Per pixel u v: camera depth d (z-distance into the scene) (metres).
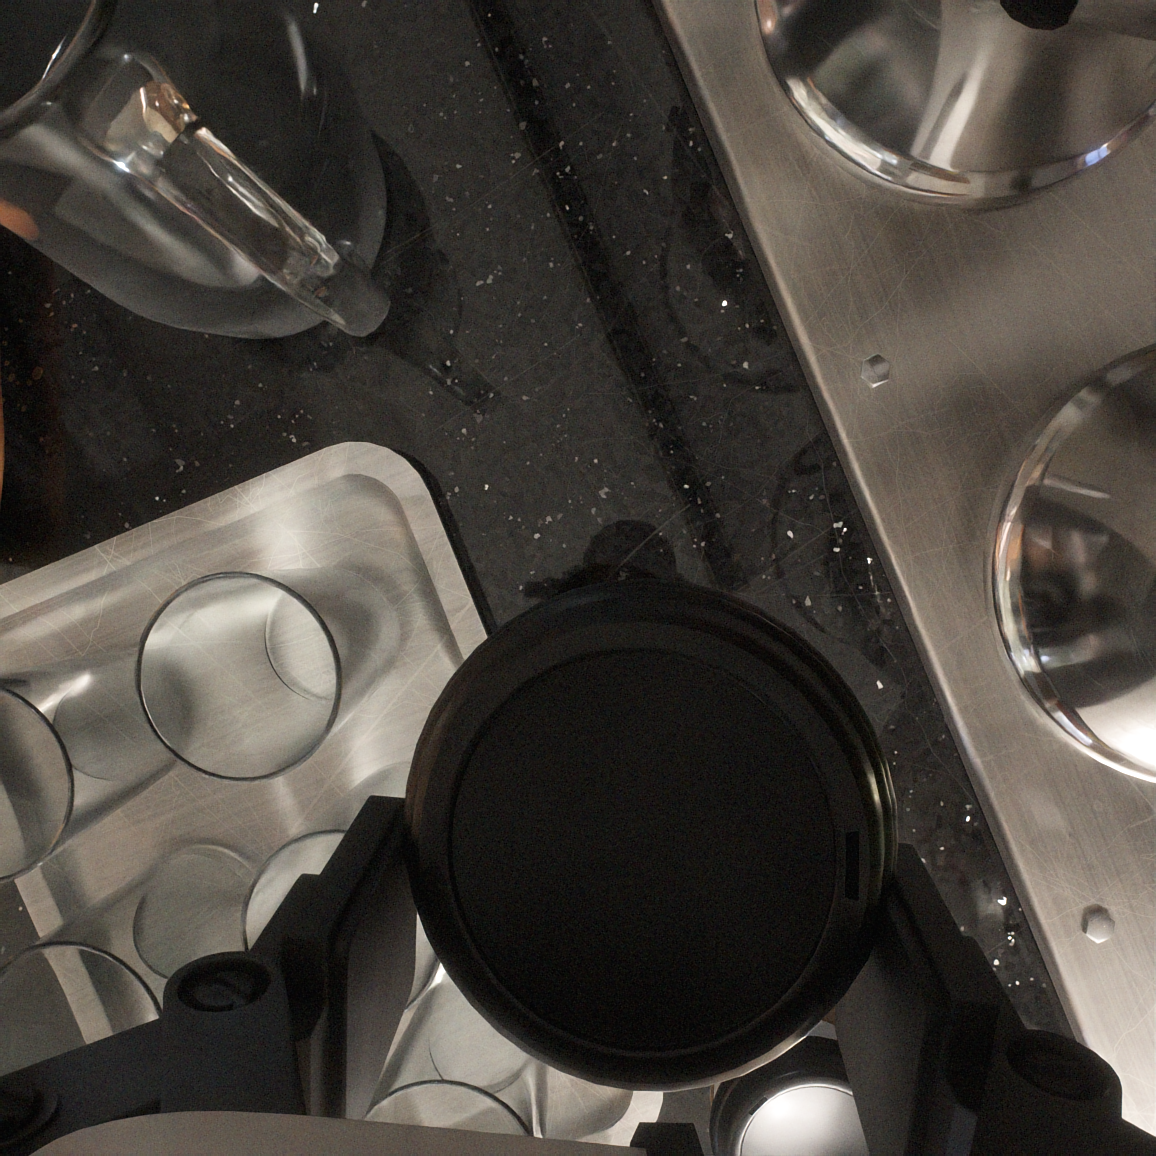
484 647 0.138
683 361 0.423
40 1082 0.098
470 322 0.425
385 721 0.439
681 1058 0.123
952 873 0.438
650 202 0.417
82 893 0.450
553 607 0.136
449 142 0.418
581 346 0.424
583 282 0.421
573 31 0.412
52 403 0.437
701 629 0.124
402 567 0.433
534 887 0.128
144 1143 0.077
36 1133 0.093
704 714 0.125
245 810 0.446
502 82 0.415
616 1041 0.126
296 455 0.434
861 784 0.120
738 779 0.124
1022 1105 0.097
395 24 0.415
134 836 0.450
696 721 0.125
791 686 0.121
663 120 0.414
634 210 0.418
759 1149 0.342
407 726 0.439
